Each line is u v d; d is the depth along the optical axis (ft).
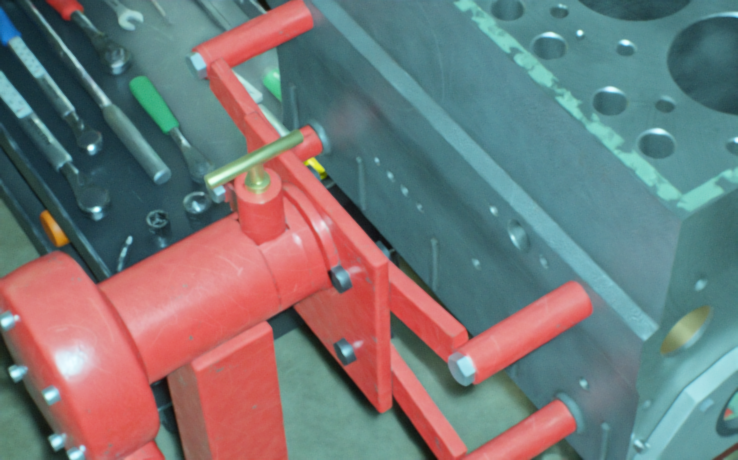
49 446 6.719
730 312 3.419
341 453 6.652
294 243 3.513
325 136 4.337
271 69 6.542
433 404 3.707
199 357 3.592
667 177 3.047
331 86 4.136
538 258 3.497
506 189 3.511
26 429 6.777
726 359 3.559
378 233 6.562
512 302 3.782
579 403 3.722
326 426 6.739
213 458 3.873
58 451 6.702
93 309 3.258
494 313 3.909
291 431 6.729
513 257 3.608
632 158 3.079
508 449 3.683
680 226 2.990
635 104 3.173
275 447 4.011
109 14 6.914
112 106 6.455
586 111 3.165
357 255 3.447
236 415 3.796
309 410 6.794
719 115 3.146
